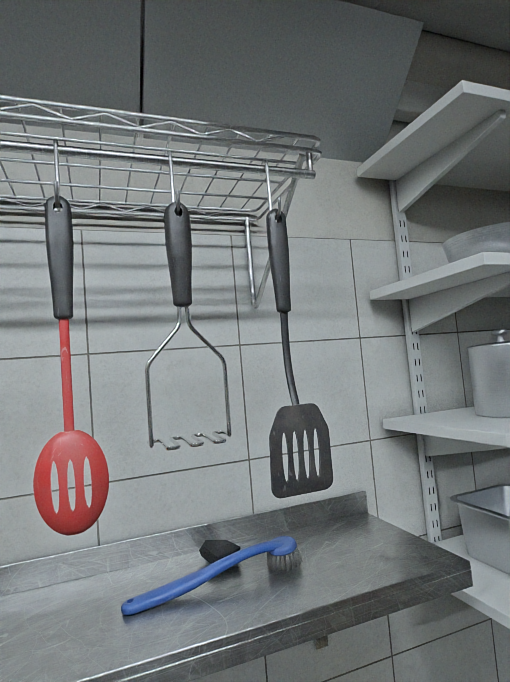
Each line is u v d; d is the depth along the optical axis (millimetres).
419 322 845
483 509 714
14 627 512
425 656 825
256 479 742
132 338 692
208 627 479
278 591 544
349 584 546
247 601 526
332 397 808
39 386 639
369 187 887
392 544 655
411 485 851
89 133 702
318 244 829
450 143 750
